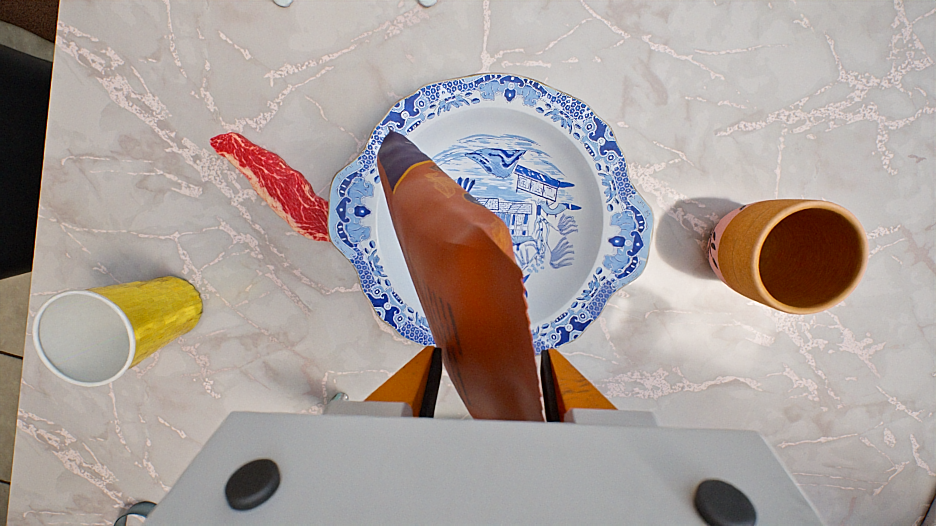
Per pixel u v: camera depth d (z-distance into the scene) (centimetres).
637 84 36.9
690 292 39.8
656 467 5.1
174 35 36.4
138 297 33.0
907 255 39.1
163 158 38.0
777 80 36.8
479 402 11.2
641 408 41.6
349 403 8.1
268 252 39.3
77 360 32.8
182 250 39.3
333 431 5.7
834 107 37.1
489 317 8.8
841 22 36.0
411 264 12.3
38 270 39.7
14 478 43.1
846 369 40.9
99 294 30.3
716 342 40.5
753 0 35.8
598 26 36.1
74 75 36.9
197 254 39.4
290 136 37.7
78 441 42.4
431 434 5.6
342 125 37.5
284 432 5.7
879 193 38.3
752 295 32.5
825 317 40.1
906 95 36.9
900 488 42.9
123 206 38.7
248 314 40.3
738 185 38.2
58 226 39.0
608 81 36.8
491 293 8.3
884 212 38.5
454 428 5.7
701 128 37.4
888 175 38.0
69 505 43.5
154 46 36.5
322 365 41.0
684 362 40.9
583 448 5.4
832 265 33.0
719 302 39.9
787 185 38.2
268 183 37.3
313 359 41.0
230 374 41.2
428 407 9.5
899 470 42.6
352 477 5.1
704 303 39.9
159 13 36.1
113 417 42.0
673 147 37.7
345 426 5.8
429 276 10.2
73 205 38.7
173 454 42.6
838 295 31.2
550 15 36.0
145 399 41.7
